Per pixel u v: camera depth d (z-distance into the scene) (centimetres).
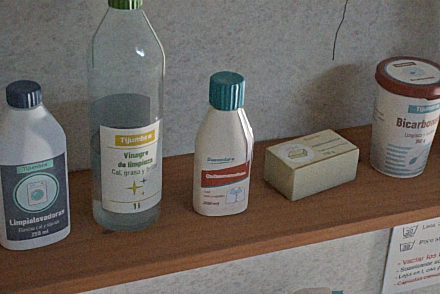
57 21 96.4
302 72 112.8
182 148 111.6
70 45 98.5
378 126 107.3
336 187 106.5
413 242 137.1
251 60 108.8
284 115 115.2
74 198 101.6
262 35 107.6
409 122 104.2
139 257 92.5
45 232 92.4
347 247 132.8
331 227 99.2
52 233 92.9
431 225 136.6
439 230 138.0
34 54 97.4
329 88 115.8
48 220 91.8
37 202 90.0
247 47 107.6
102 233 95.9
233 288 127.9
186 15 102.2
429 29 117.2
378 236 134.2
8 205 89.2
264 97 112.5
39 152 87.2
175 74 105.7
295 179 101.5
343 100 117.8
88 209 99.8
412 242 137.0
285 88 113.1
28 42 96.4
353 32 112.7
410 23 115.5
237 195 98.9
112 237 95.4
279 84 112.4
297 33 109.4
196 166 97.3
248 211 101.1
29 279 88.5
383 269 138.6
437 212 104.7
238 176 97.6
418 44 117.8
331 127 119.4
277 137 116.7
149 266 91.7
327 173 104.3
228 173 96.9
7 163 86.6
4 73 97.1
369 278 138.4
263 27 107.1
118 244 94.3
